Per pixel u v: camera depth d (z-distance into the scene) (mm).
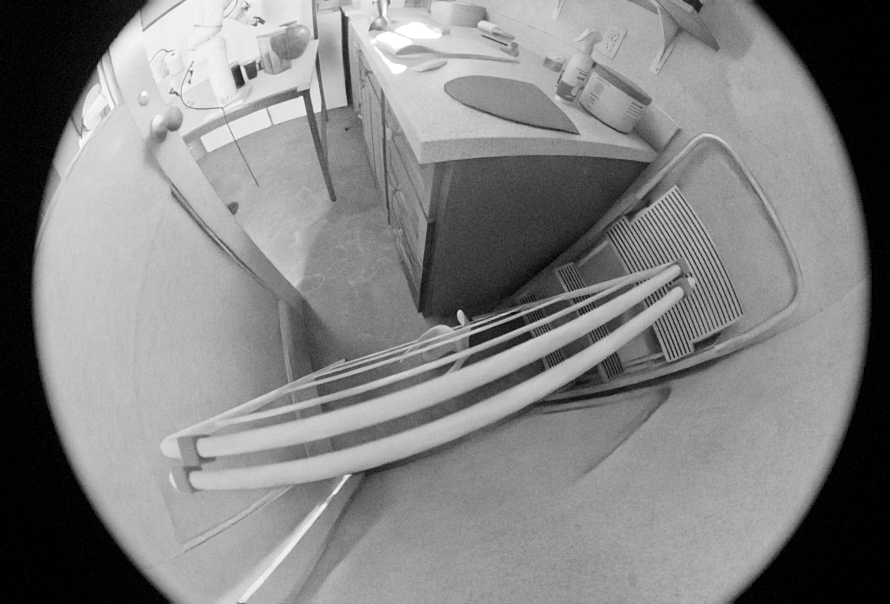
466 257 641
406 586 183
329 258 1170
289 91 622
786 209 166
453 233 510
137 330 163
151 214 205
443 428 129
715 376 346
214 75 410
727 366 335
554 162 397
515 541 245
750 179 227
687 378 445
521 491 396
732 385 266
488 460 643
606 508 228
